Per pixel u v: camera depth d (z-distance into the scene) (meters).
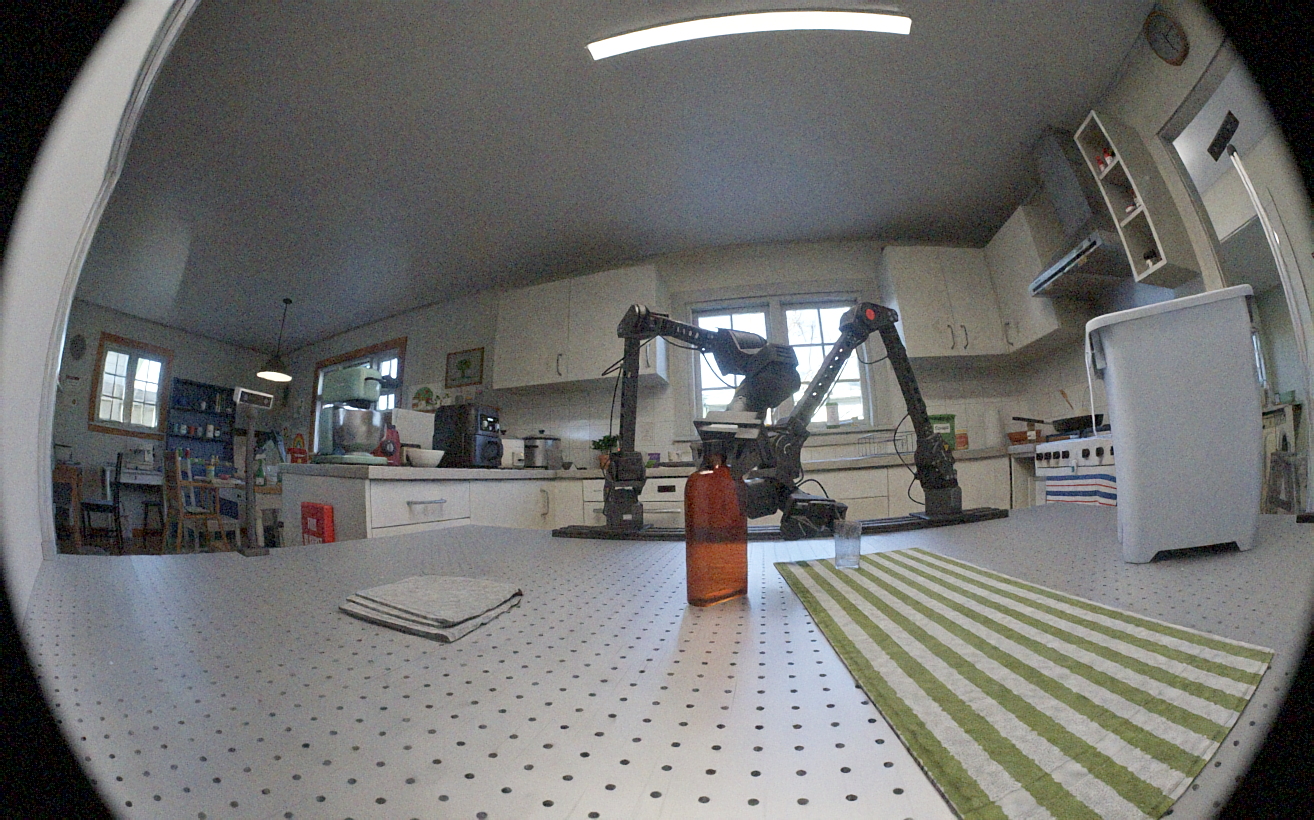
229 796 0.055
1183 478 0.225
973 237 2.248
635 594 0.553
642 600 0.525
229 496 2.020
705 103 1.434
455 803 0.130
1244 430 0.132
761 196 2.117
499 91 1.261
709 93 1.374
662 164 1.851
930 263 2.051
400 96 1.138
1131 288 0.992
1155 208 0.601
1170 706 0.061
